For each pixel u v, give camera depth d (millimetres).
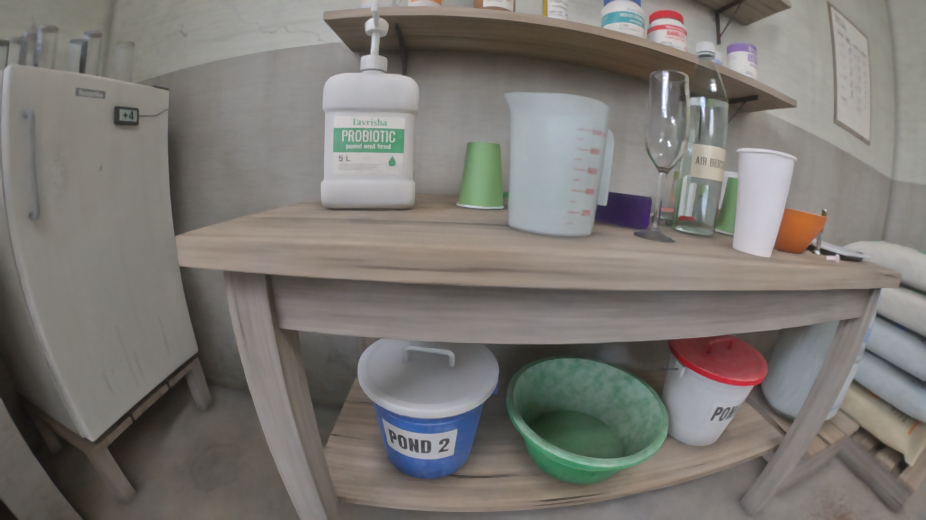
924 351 347
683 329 339
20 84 205
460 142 808
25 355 324
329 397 1017
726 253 317
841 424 535
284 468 381
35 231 299
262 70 732
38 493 203
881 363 519
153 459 608
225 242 260
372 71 423
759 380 494
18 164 243
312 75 746
